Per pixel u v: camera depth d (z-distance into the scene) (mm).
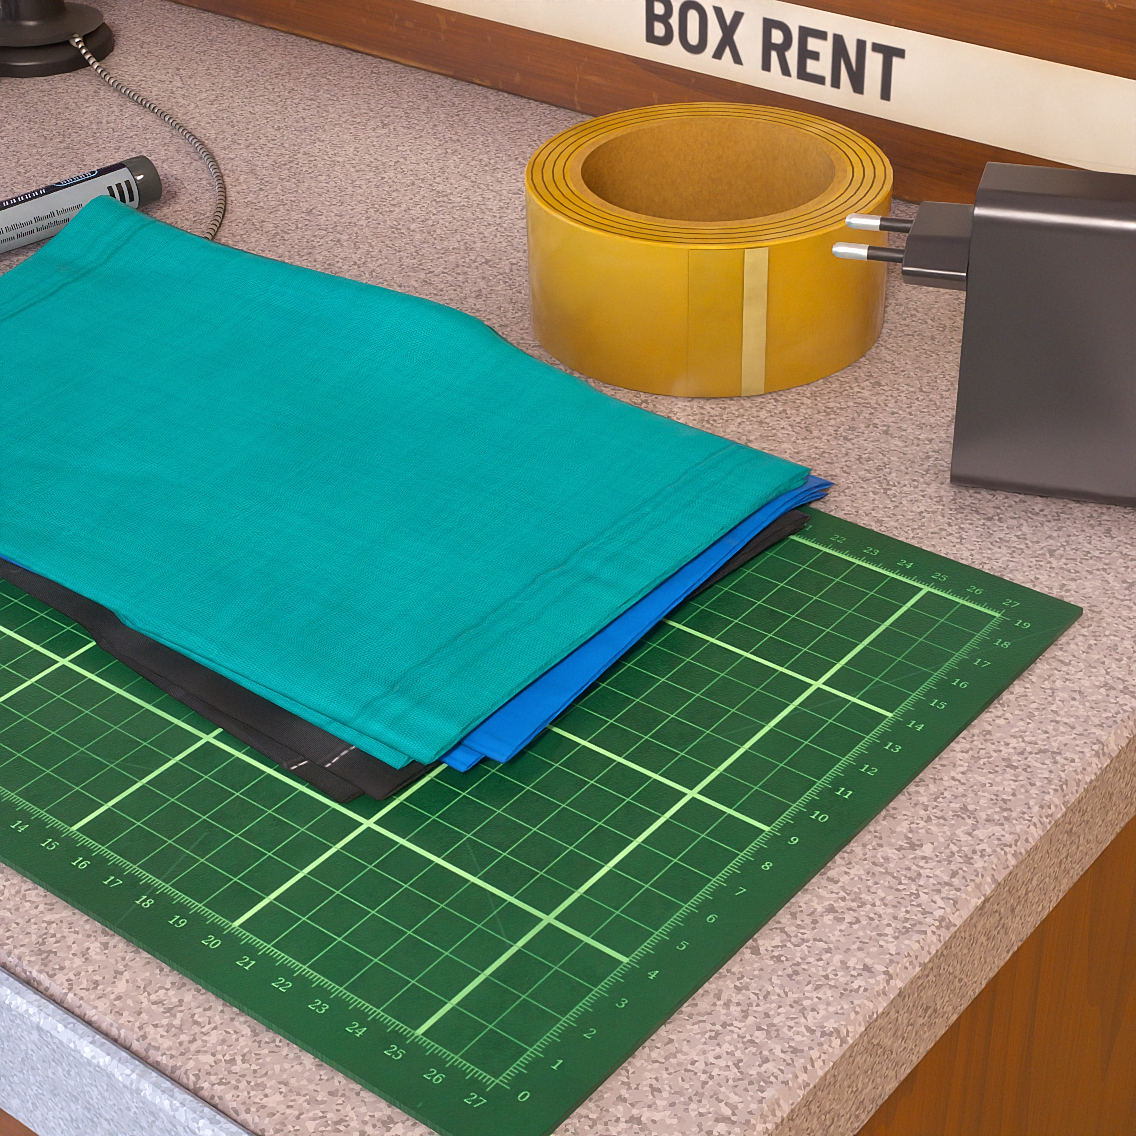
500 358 606
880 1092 433
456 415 584
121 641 513
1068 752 479
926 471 583
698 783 470
